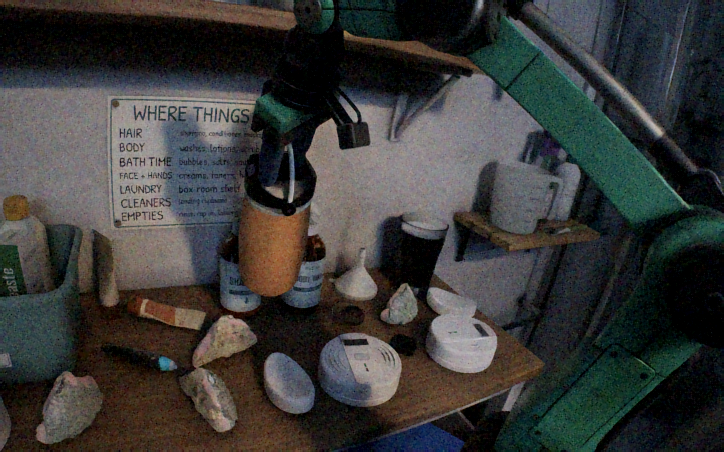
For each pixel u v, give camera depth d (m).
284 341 0.572
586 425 0.207
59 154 0.484
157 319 0.541
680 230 0.160
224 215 0.648
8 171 0.453
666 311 0.168
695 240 0.156
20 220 0.405
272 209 0.423
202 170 0.602
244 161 0.630
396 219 0.830
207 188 0.617
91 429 0.352
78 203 0.523
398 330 0.646
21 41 0.406
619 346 0.190
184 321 0.558
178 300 0.612
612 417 0.199
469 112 0.816
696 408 1.407
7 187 0.459
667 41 0.936
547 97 0.211
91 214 0.539
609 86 0.217
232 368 0.498
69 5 0.284
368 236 0.812
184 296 0.626
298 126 0.335
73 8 0.287
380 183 0.778
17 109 0.432
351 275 0.724
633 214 0.197
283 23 0.391
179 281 0.653
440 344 0.570
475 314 0.728
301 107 0.316
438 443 0.517
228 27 0.411
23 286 0.359
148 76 0.511
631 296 0.187
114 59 0.478
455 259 0.963
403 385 0.525
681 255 0.160
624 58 1.006
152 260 0.615
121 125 0.515
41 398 0.366
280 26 0.391
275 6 0.429
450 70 0.584
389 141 0.751
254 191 0.412
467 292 1.040
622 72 0.933
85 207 0.531
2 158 0.443
